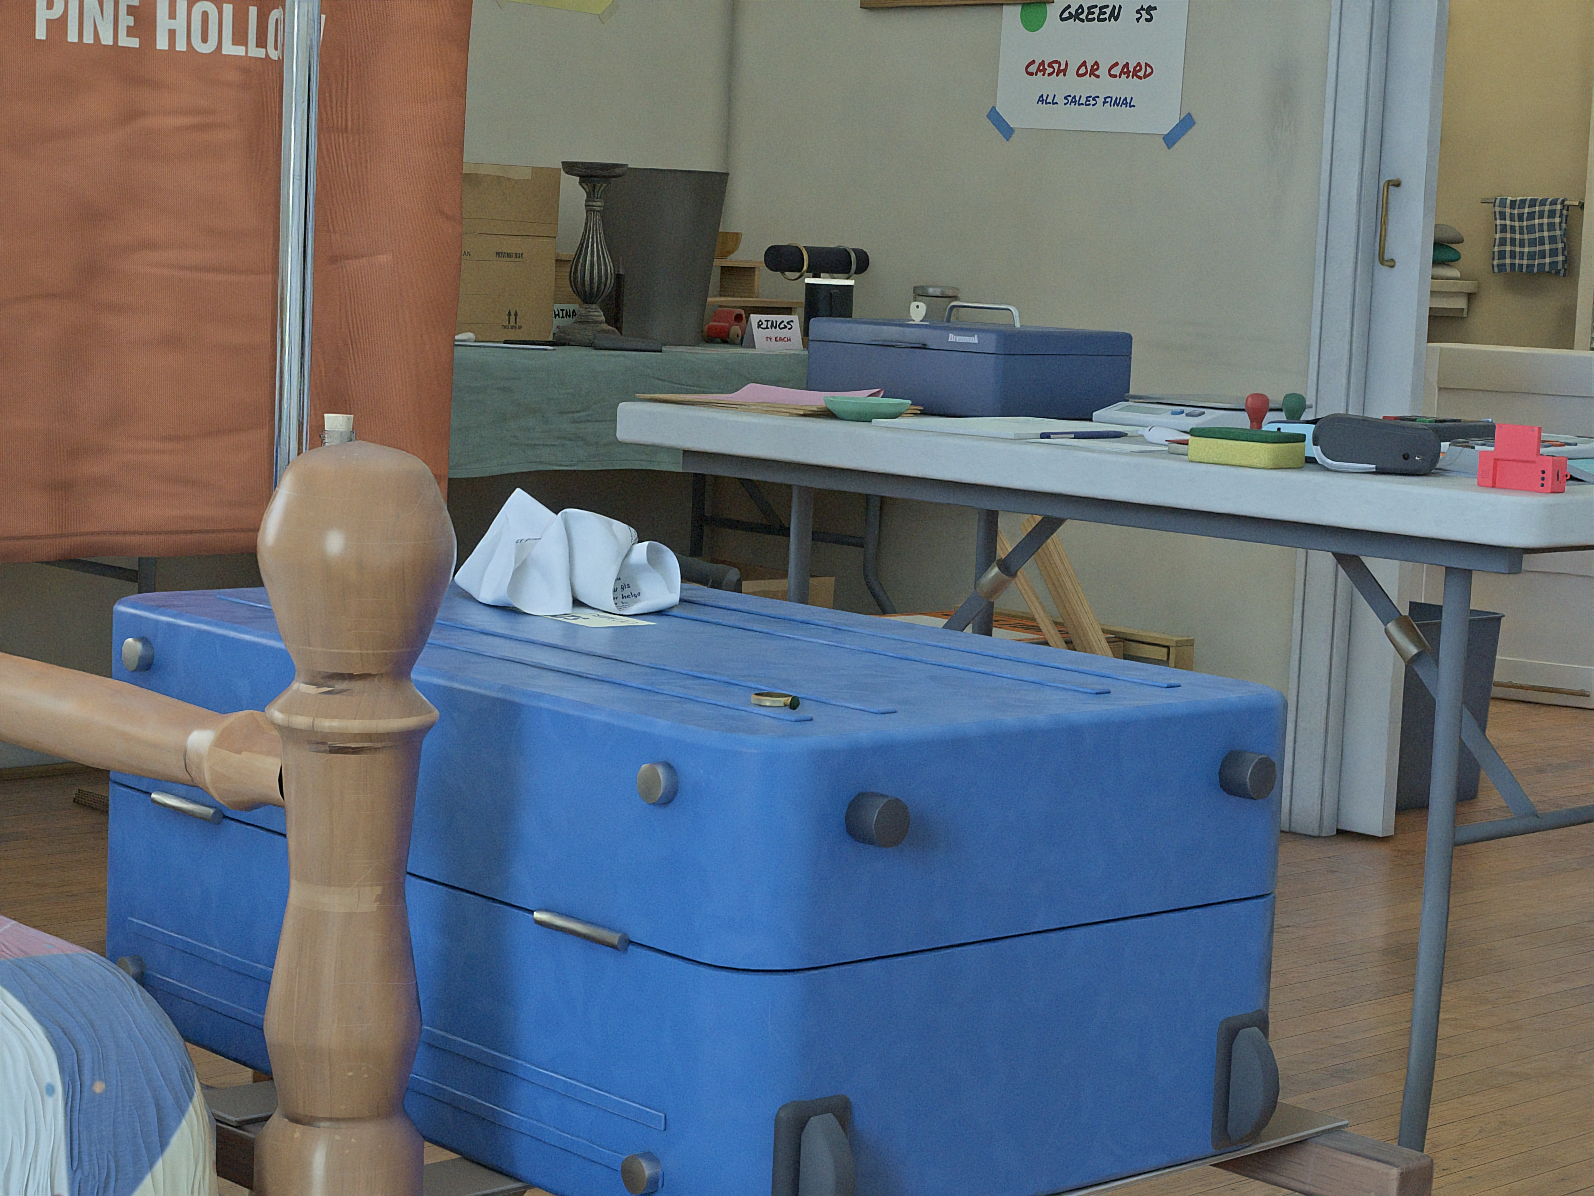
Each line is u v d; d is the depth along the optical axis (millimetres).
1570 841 5240
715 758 1321
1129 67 5394
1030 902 1418
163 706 1426
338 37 2052
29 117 1887
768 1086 1330
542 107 5805
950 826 1378
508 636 1598
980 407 3525
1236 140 5239
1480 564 2823
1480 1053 3795
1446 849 2962
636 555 1728
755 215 6081
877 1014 1361
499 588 1712
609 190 5373
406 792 1326
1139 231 5397
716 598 1815
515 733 1423
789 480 3460
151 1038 1296
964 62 5671
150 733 1417
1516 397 6873
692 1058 1340
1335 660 5149
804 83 5968
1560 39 8559
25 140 1887
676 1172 1351
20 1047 1253
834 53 5907
